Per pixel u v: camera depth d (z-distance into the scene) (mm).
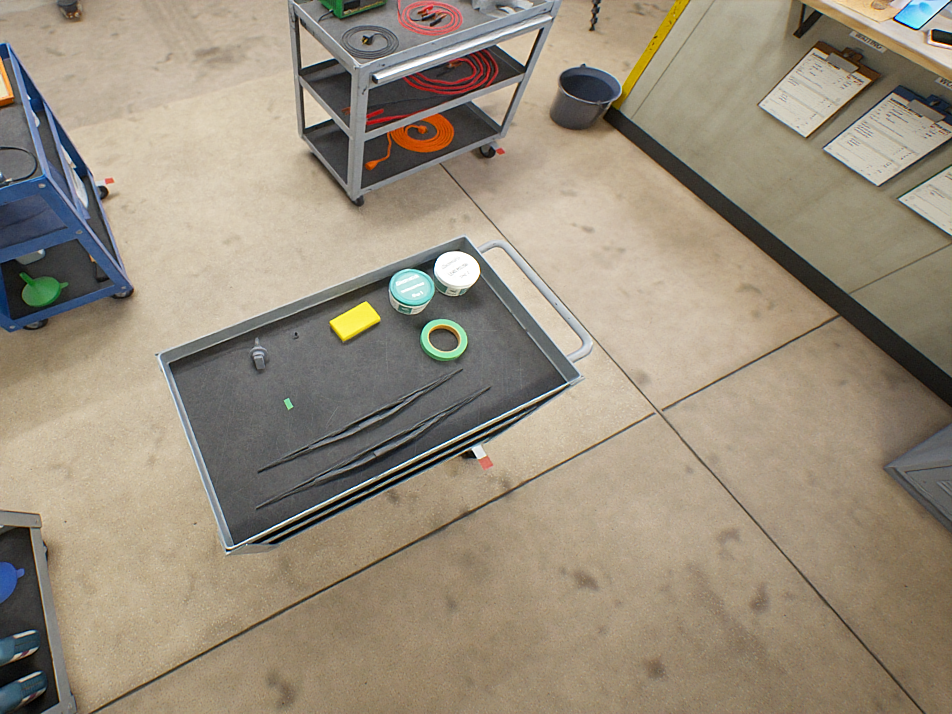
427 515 1705
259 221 2395
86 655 1502
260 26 3272
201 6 3402
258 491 1025
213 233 2357
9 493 1746
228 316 2119
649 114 2525
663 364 1997
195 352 1192
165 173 2566
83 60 3080
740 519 1695
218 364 1175
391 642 1517
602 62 3056
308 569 1620
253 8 3387
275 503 1013
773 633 1526
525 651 1504
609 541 1661
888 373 1975
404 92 2156
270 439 1081
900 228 1821
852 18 1525
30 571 1505
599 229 2364
